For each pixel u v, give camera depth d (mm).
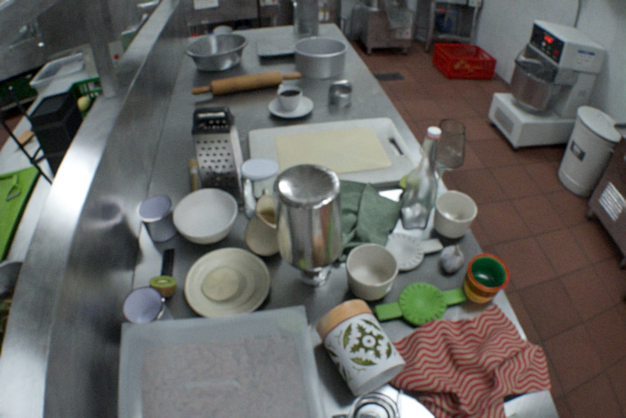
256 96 1347
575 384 1263
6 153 1146
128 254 772
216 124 888
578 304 1571
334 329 611
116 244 710
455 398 574
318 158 1044
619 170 1652
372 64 3441
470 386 597
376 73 3296
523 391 580
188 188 990
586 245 1849
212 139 842
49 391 347
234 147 876
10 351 362
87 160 664
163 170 1046
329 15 3185
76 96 1307
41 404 320
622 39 1773
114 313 636
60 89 1518
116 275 683
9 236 820
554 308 1571
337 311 624
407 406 588
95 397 468
